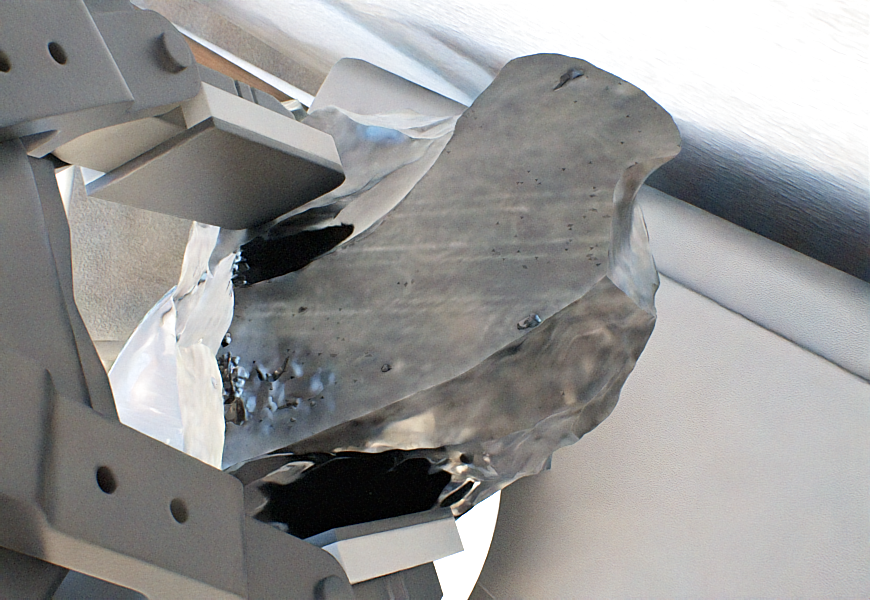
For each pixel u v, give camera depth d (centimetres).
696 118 37.3
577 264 15.2
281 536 12.5
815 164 34.1
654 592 31.1
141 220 143.7
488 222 15.9
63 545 9.2
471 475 16.9
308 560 12.8
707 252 34.0
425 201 16.5
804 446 29.5
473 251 15.7
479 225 15.9
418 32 54.4
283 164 16.8
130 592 10.9
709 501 30.9
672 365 33.1
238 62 105.0
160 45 14.1
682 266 34.4
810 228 46.4
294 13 80.9
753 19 23.7
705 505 30.9
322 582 12.7
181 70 14.4
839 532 28.1
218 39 140.2
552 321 15.3
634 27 30.0
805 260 32.2
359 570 13.9
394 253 16.1
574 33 35.0
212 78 16.2
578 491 33.9
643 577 31.5
